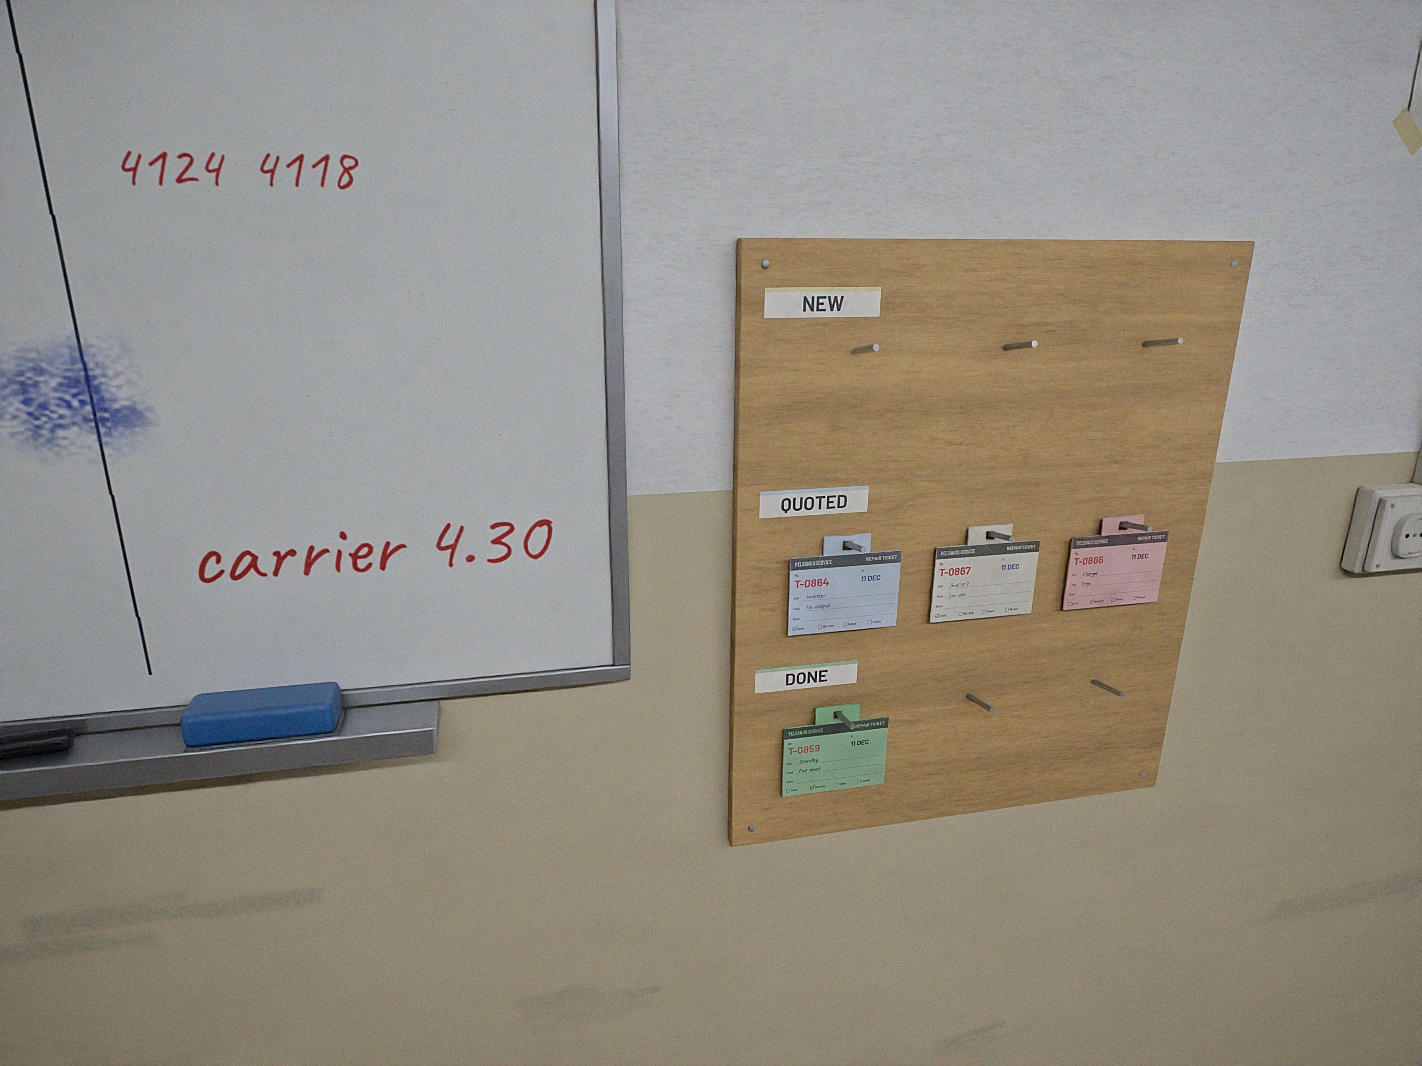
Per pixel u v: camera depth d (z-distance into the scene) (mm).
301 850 811
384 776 807
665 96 687
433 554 739
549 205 677
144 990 819
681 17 672
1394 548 938
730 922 942
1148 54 758
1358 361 901
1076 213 788
